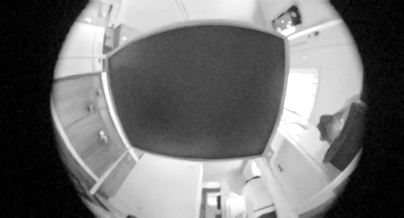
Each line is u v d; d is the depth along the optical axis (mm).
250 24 378
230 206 1320
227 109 616
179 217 384
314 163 239
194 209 499
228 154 779
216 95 584
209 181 3018
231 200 1498
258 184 997
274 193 492
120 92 583
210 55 496
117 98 605
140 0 939
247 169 2845
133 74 531
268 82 538
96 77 420
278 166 602
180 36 449
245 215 889
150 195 552
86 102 317
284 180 449
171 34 440
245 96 580
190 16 1400
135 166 901
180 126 675
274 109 607
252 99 586
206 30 435
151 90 578
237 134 690
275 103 590
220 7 1288
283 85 536
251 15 1315
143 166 952
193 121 655
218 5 1264
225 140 713
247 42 453
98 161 334
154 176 840
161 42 457
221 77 543
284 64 479
